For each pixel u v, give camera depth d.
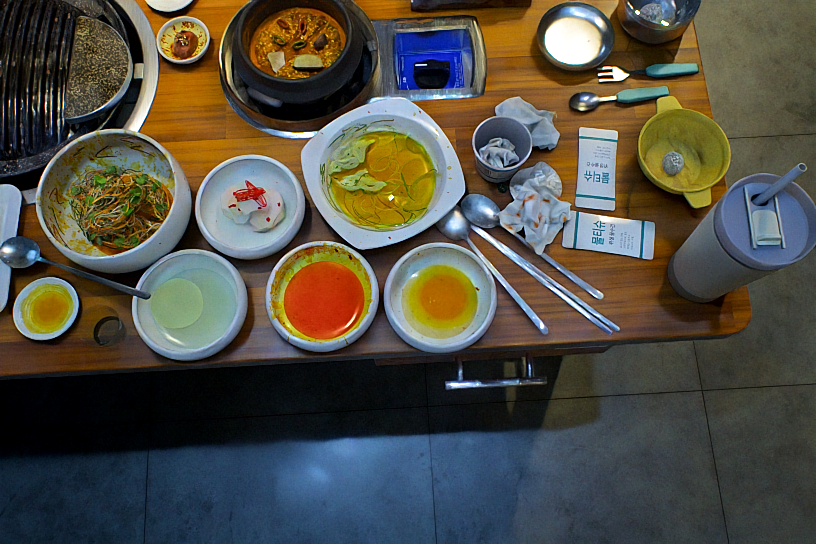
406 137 0.961
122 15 1.065
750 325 1.636
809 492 1.531
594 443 1.560
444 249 0.906
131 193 0.881
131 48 1.190
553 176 0.954
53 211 0.897
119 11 1.060
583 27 1.019
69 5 1.023
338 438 1.562
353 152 0.945
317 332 0.889
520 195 0.930
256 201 0.900
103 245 0.905
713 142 0.942
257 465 1.546
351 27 0.939
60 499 1.526
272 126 0.967
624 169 0.960
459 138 0.973
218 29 1.022
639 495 1.529
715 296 0.871
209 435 1.564
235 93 0.990
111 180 0.886
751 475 1.541
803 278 1.668
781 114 1.790
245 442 1.560
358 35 0.960
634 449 1.556
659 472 1.542
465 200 0.941
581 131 0.974
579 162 0.960
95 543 1.500
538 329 0.897
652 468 1.545
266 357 0.887
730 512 1.519
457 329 0.890
